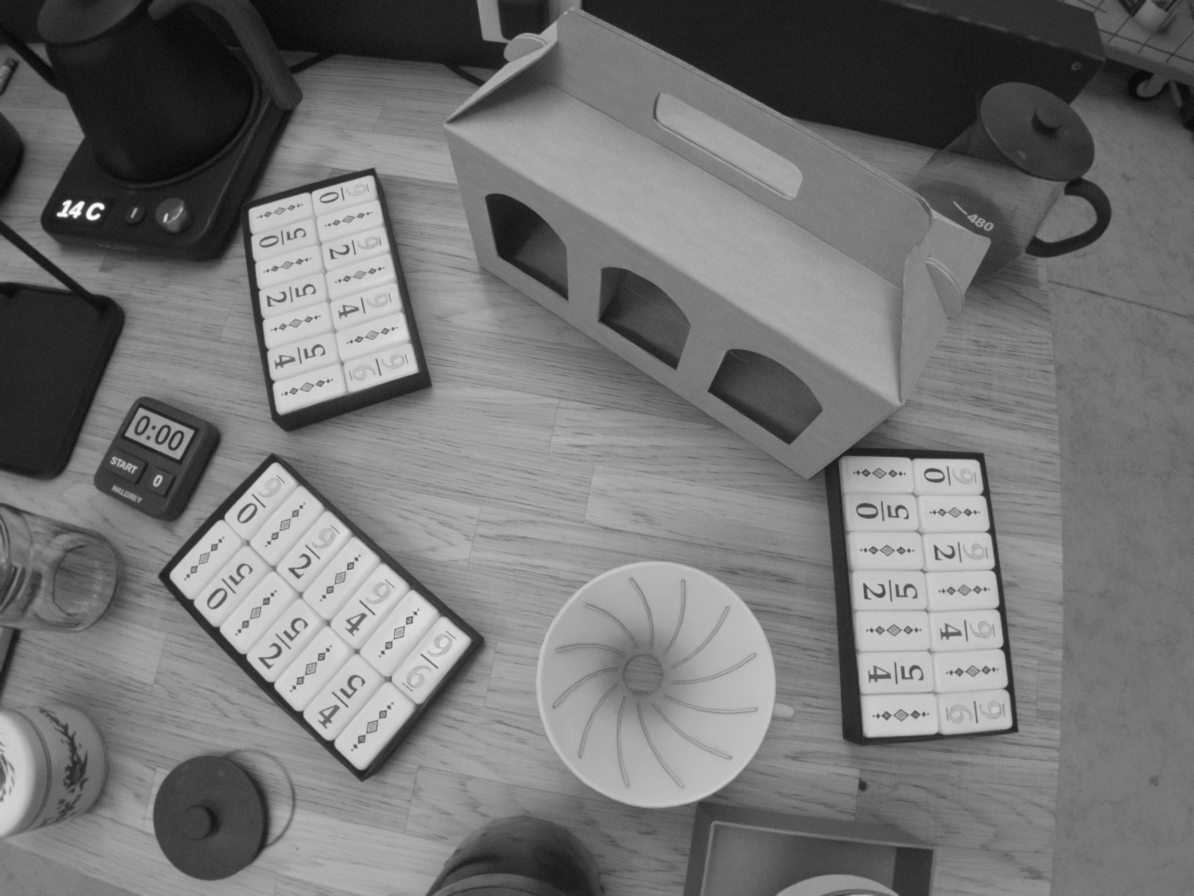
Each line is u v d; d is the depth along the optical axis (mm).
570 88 357
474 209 418
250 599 387
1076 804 1215
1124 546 1391
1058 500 453
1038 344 493
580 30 316
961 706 384
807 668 412
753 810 379
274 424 448
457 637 386
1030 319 500
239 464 438
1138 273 1631
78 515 420
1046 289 510
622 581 346
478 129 354
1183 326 1587
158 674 392
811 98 526
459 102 543
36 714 340
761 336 338
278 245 465
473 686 401
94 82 392
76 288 431
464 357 469
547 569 425
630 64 316
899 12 435
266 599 387
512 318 480
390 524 430
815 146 291
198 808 349
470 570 423
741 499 445
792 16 457
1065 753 1247
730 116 307
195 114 448
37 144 521
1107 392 1512
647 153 352
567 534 433
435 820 375
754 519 441
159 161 457
